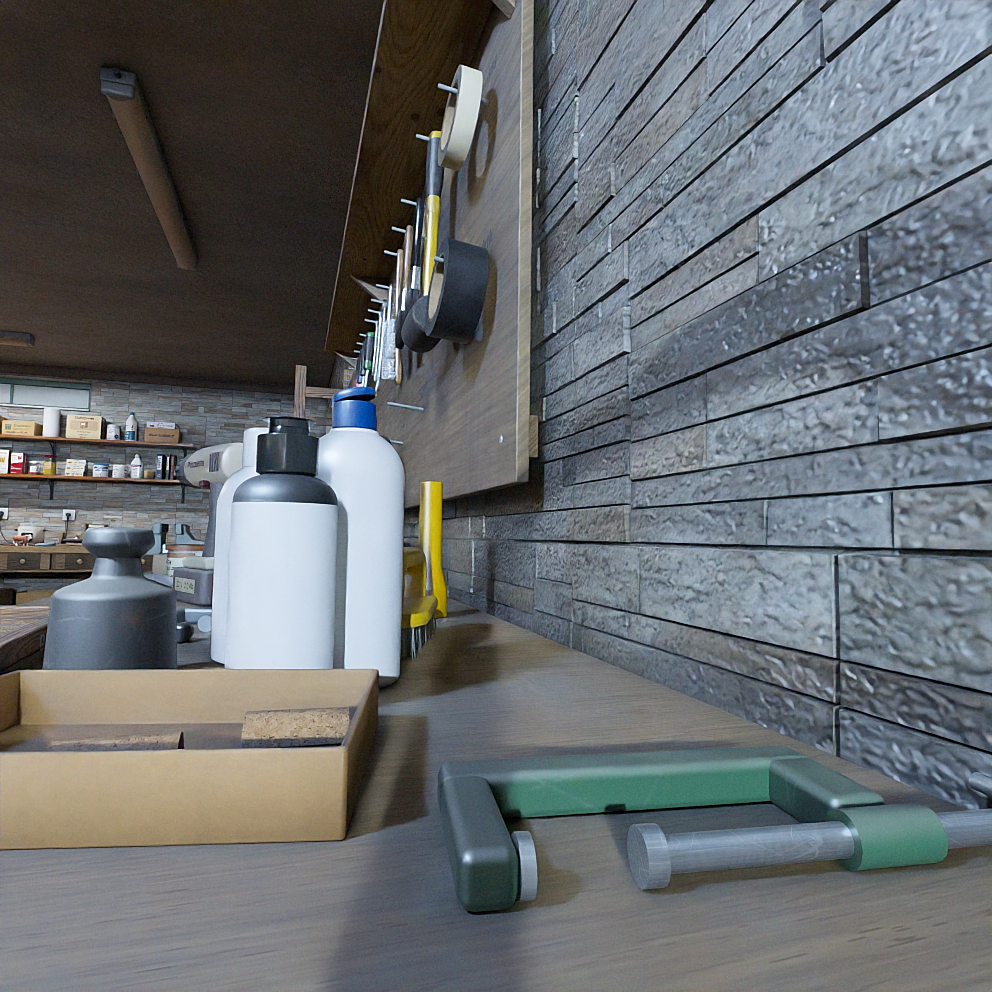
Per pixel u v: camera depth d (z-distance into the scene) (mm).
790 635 329
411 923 152
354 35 1657
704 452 408
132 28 1639
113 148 2160
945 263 259
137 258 3034
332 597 336
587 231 588
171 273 3207
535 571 685
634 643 478
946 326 257
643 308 487
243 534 316
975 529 241
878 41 290
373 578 381
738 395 377
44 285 3381
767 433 354
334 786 193
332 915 154
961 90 254
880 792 235
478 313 719
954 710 245
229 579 323
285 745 266
